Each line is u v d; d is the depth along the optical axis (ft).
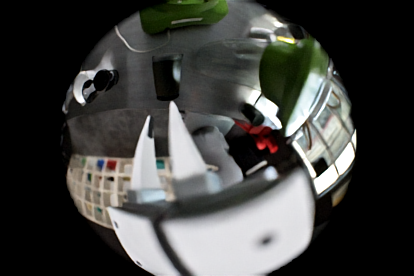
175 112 0.224
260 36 0.263
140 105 0.653
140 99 0.608
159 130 3.982
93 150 2.209
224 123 2.007
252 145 7.143
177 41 0.332
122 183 3.604
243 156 7.139
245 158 6.934
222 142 2.048
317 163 2.039
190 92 0.778
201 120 1.701
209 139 1.729
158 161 5.599
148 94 0.614
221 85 0.815
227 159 1.502
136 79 0.447
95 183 1.726
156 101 0.707
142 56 0.315
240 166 8.315
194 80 0.689
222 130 2.193
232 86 0.858
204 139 1.750
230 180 1.239
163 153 5.529
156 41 0.260
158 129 3.910
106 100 0.376
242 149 7.256
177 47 0.380
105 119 1.956
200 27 0.255
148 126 0.247
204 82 0.737
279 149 5.246
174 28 0.210
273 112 1.575
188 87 0.728
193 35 0.318
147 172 0.175
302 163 3.305
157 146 4.791
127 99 0.530
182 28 0.231
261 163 5.784
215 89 0.837
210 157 1.580
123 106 0.551
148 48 0.282
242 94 0.987
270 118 1.733
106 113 1.838
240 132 6.877
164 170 6.167
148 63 0.394
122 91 0.442
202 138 1.770
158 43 0.285
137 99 0.591
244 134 7.404
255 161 6.048
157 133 4.069
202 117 1.649
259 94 1.056
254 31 0.247
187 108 0.916
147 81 0.517
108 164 3.232
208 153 1.602
